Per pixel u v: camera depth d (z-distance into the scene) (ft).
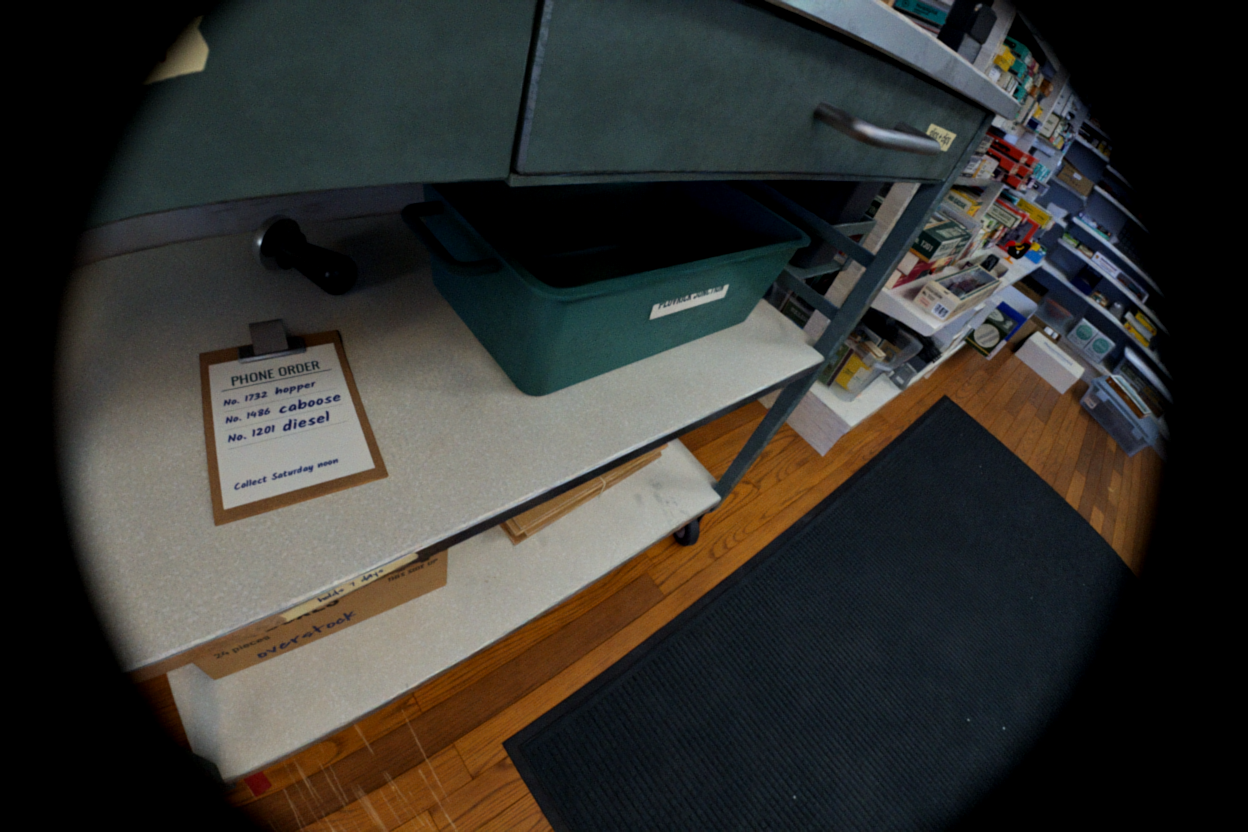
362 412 1.301
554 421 1.474
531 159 0.597
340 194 1.963
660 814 2.097
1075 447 5.689
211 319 1.388
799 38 0.714
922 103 1.095
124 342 1.235
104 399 1.097
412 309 1.661
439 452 1.290
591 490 2.569
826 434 4.122
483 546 2.322
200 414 1.163
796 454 4.140
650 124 0.669
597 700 2.410
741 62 0.683
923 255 3.242
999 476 4.709
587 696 2.417
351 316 1.560
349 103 0.435
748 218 2.066
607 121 0.624
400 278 1.763
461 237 1.419
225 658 1.548
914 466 4.434
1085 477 5.251
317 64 0.394
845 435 4.506
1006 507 4.381
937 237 3.173
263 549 0.990
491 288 1.387
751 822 2.145
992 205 4.879
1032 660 3.191
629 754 2.260
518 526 2.298
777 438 4.220
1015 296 6.560
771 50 0.699
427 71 0.458
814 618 3.058
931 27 2.712
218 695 1.581
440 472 1.249
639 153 0.695
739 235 2.116
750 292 1.935
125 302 1.333
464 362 1.549
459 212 1.318
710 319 1.888
